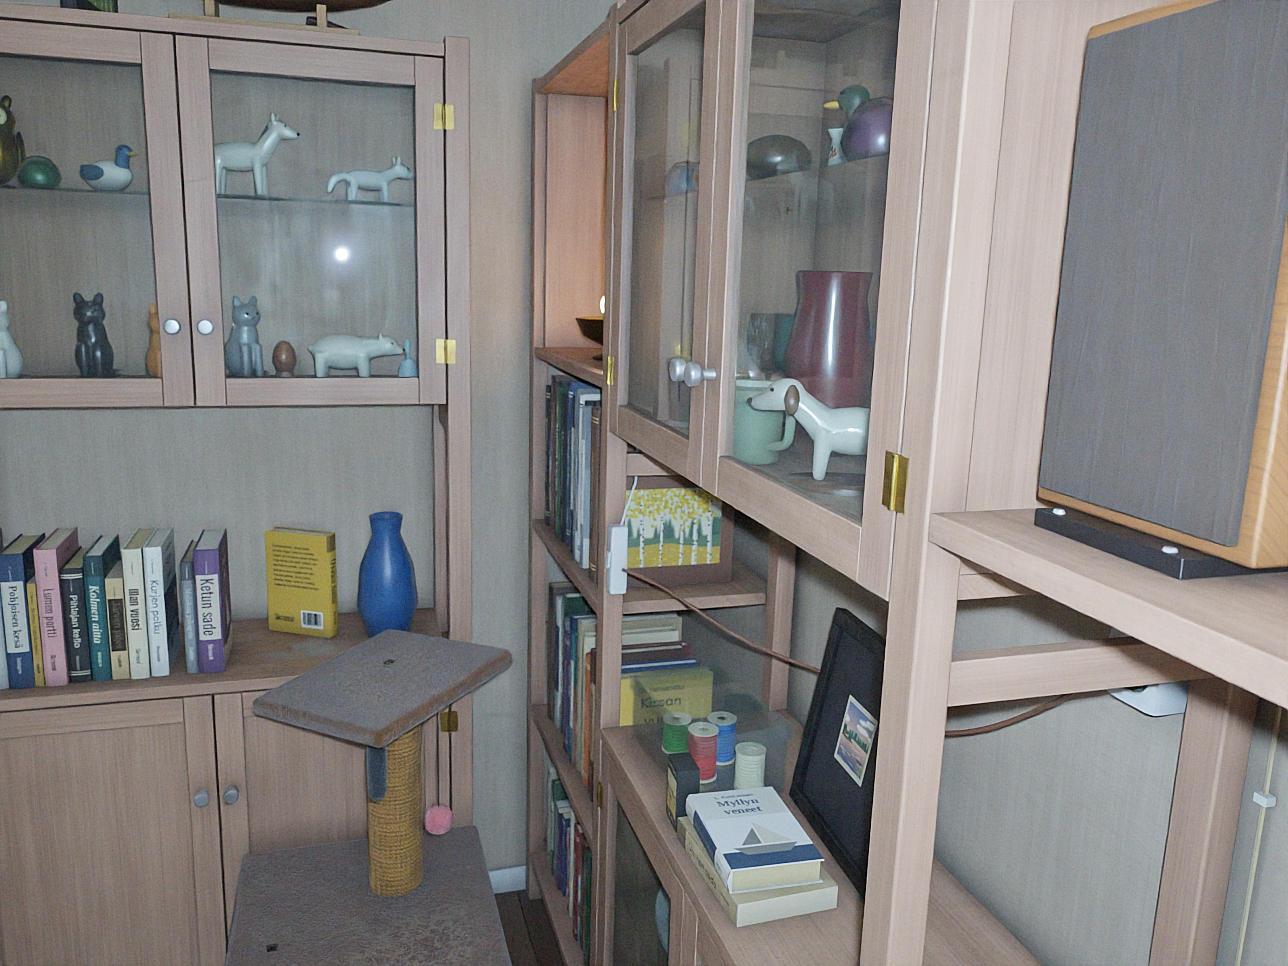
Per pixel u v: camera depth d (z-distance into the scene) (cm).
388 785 159.9
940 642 70.0
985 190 64.1
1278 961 80.2
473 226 199.1
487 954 150.6
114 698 165.6
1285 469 50.8
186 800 172.9
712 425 106.4
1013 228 69.8
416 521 207.5
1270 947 80.8
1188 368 54.0
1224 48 51.3
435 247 166.2
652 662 172.7
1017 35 67.0
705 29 105.0
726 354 103.2
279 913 158.7
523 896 228.2
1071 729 102.4
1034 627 107.4
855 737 124.5
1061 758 104.0
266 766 175.7
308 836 180.4
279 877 167.9
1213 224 52.2
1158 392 56.1
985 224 64.6
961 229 64.1
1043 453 65.4
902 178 69.5
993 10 61.8
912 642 69.8
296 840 179.9
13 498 185.2
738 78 97.9
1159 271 55.8
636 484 162.7
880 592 73.9
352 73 157.5
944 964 105.1
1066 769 103.3
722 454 105.3
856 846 119.9
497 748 222.6
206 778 172.7
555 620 206.0
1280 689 42.6
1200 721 81.7
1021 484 74.2
